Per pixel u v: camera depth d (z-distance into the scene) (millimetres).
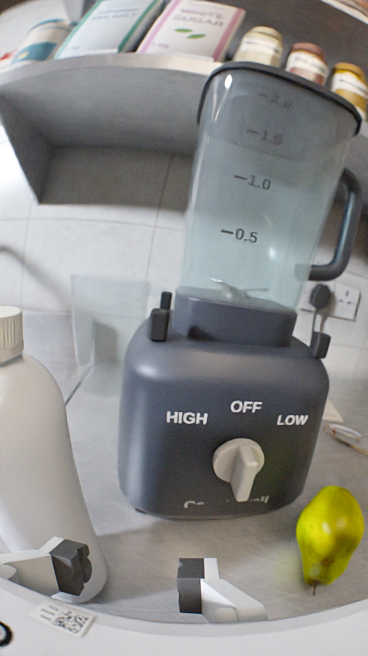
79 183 381
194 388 172
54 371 424
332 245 595
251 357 190
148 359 172
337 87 234
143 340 184
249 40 173
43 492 78
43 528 78
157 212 459
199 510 202
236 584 161
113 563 149
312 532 175
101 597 116
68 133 283
